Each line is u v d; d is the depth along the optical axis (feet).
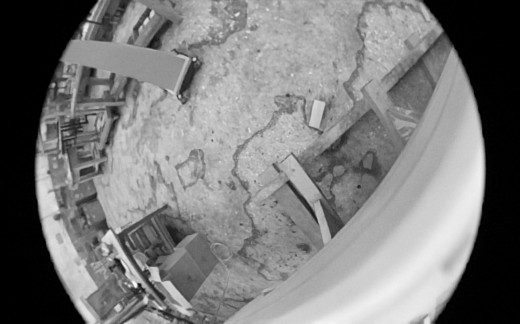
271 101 3.157
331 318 0.204
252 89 3.205
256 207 3.881
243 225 4.204
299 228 3.415
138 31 3.005
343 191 3.114
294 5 2.354
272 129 3.290
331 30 2.324
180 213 4.981
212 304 6.549
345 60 2.442
